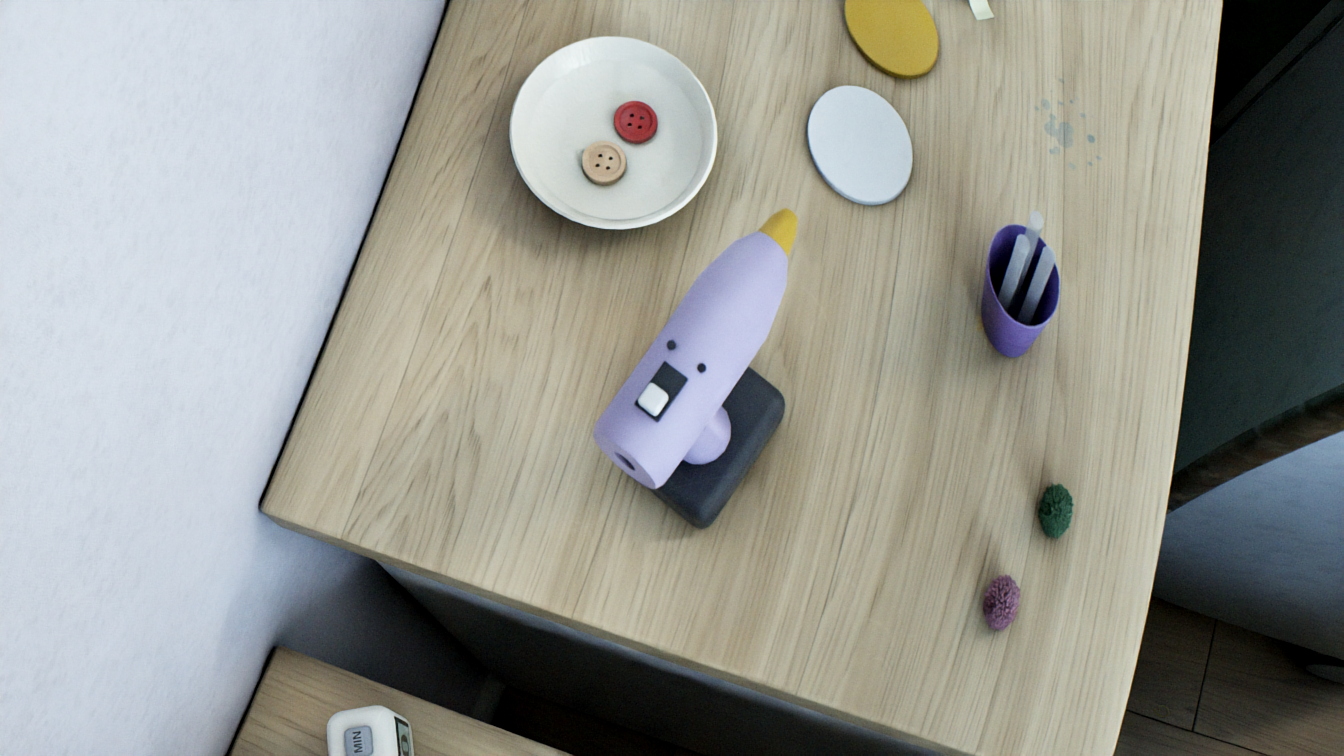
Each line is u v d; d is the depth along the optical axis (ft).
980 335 1.819
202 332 2.141
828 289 2.034
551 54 2.380
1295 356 1.959
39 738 2.082
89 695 2.173
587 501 2.169
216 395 2.238
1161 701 3.105
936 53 1.975
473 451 2.305
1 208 1.650
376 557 2.402
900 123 2.000
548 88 2.397
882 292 1.968
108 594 2.128
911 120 2.003
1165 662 3.136
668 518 2.082
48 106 1.669
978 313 1.831
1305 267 2.024
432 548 2.286
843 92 2.088
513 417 2.287
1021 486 1.688
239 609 2.562
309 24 2.168
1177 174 1.599
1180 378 1.515
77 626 2.078
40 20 1.609
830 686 1.823
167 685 2.400
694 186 2.155
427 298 2.445
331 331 2.525
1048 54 1.812
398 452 2.377
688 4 2.341
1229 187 2.514
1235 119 2.565
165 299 2.022
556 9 2.494
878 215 2.008
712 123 2.165
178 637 2.379
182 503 2.245
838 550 1.891
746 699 2.529
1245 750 2.917
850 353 1.978
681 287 2.194
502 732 2.445
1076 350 1.665
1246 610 2.741
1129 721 3.152
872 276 1.988
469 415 2.331
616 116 2.325
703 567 2.021
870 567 1.846
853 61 2.106
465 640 3.690
